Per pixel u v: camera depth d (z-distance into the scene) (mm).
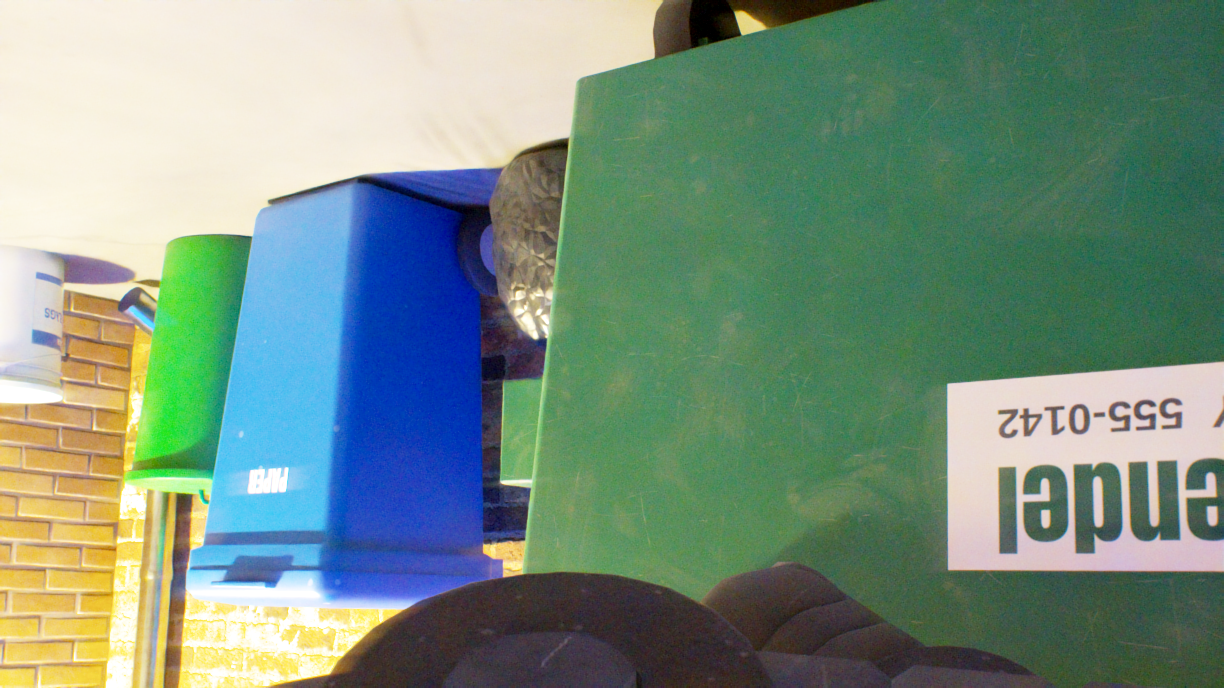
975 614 1409
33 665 3801
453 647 56
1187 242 1361
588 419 1765
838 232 1602
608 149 1843
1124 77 1436
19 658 3768
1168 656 1291
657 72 1820
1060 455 1390
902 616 1456
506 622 58
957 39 1563
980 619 1405
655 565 1656
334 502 2648
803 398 1583
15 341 3447
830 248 1604
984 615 1403
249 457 2840
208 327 3273
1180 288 1356
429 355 2886
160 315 3351
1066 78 1474
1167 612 1299
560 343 1820
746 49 1740
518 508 3153
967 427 1456
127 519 4036
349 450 2681
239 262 3321
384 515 2725
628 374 1742
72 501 3939
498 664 54
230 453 2886
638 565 1671
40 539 3848
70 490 3937
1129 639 1315
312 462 2705
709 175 1732
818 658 56
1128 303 1383
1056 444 1395
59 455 3918
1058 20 1494
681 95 1787
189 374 3249
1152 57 1422
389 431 2768
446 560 2819
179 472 3176
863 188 1595
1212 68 1383
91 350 4033
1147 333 1366
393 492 2752
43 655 3825
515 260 2615
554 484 1776
